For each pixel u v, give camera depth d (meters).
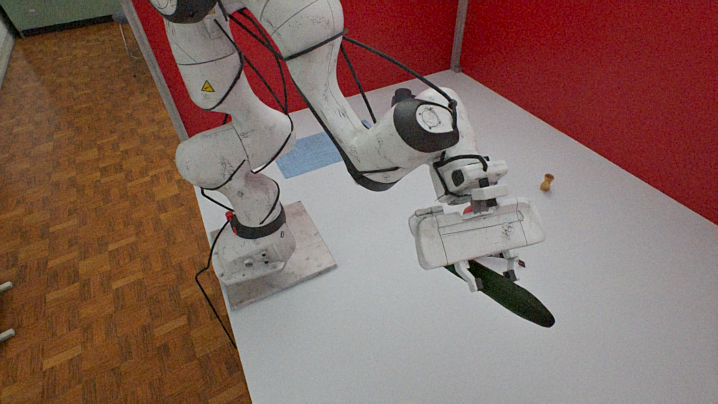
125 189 2.570
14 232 2.308
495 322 0.873
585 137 1.343
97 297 1.945
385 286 0.954
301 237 1.060
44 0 4.701
